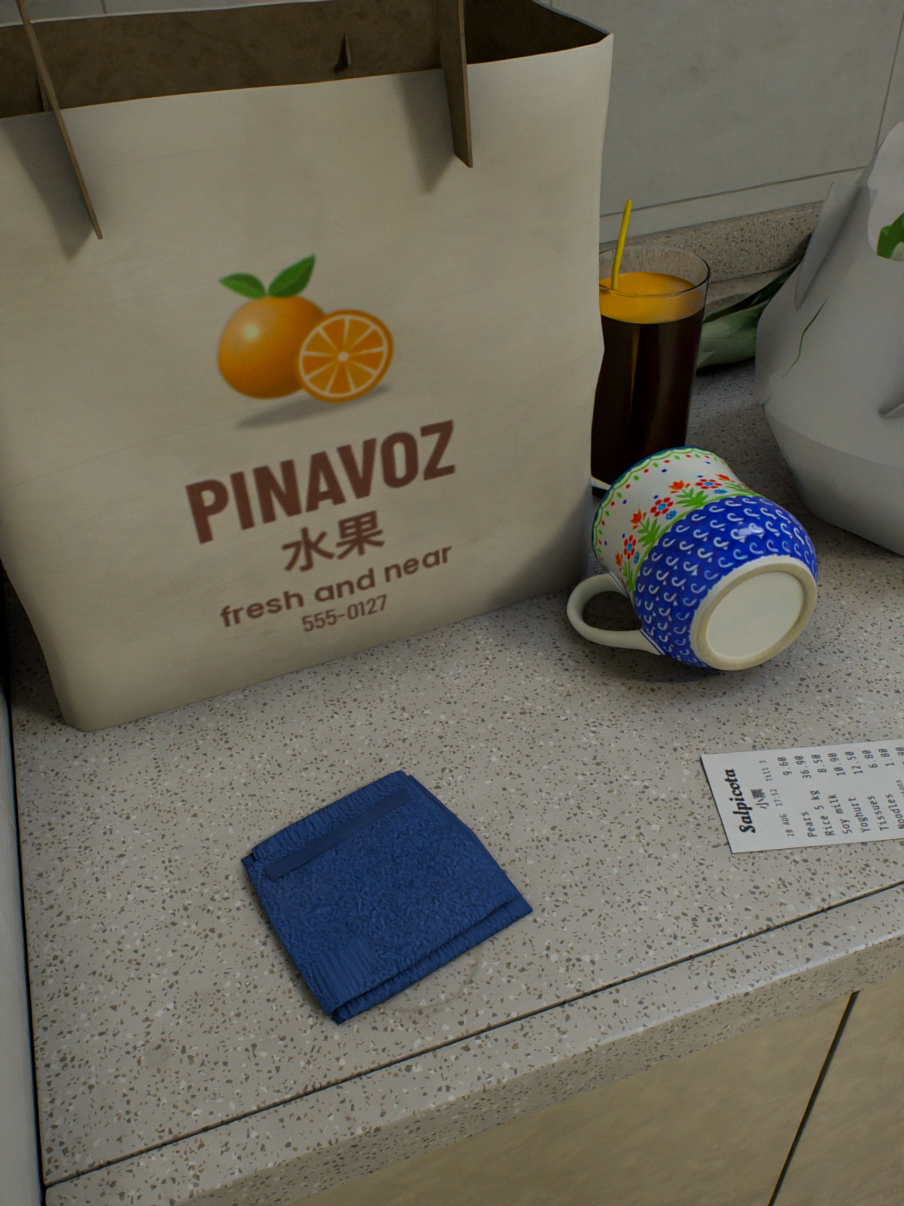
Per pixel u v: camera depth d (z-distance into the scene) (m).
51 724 0.578
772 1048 0.557
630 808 0.518
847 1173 0.743
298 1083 0.426
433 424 0.532
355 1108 0.417
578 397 0.556
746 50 0.832
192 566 0.526
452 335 0.503
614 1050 0.438
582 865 0.495
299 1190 0.422
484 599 0.620
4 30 0.493
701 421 0.771
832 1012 0.553
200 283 0.446
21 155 0.393
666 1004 0.443
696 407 0.785
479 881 0.483
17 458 0.461
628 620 0.618
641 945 0.464
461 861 0.491
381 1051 0.434
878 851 0.494
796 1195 0.735
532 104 0.453
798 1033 0.556
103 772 0.551
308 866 0.495
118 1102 0.423
